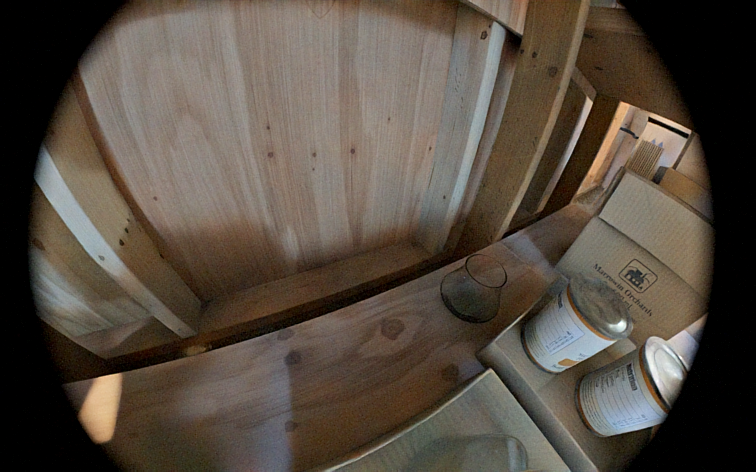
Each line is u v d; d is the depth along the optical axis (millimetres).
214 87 190
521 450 130
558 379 188
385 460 140
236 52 177
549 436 129
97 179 145
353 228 458
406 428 129
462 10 229
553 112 234
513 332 248
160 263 264
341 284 448
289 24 182
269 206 333
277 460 134
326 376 207
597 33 144
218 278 365
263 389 187
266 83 218
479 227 439
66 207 106
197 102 190
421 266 533
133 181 194
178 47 139
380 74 275
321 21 194
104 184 157
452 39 272
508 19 190
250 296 403
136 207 214
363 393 196
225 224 311
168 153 205
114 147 157
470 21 229
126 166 179
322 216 400
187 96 179
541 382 189
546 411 135
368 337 249
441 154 405
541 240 433
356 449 139
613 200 223
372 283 472
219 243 325
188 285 337
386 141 359
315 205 377
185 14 120
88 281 209
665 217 155
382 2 201
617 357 188
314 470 109
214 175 257
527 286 320
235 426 151
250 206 316
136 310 297
